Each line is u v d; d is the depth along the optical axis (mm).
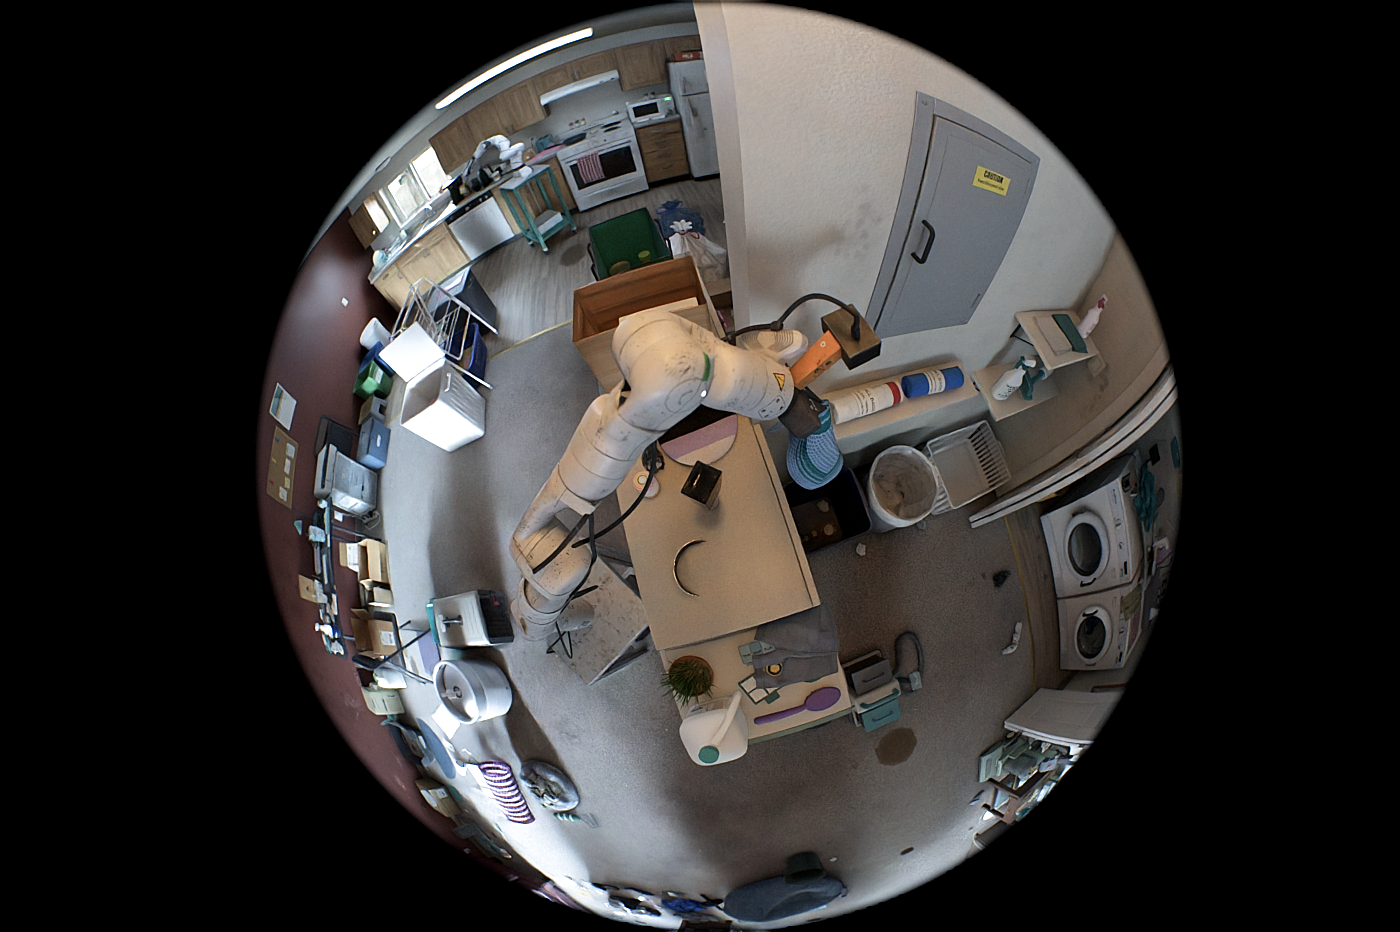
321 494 1418
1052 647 1322
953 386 883
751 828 1223
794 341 399
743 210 391
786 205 387
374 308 2394
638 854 1130
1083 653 972
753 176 335
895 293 593
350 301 1849
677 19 722
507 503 1985
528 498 1983
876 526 1626
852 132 269
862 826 1122
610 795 1349
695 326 342
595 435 326
